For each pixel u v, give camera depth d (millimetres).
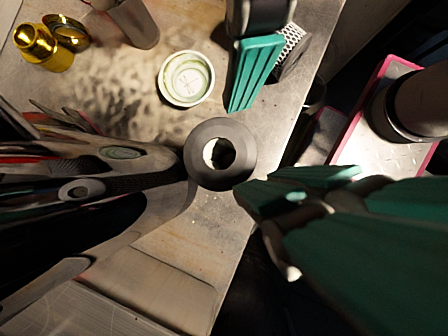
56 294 152
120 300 158
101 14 255
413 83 265
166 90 225
